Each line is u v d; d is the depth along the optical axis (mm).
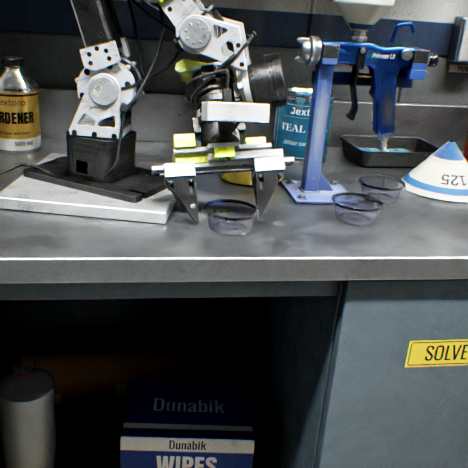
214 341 1544
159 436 1130
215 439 1135
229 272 820
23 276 775
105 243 826
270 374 1288
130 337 1501
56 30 1234
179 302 1487
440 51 1376
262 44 1309
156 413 1186
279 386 1218
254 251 837
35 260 771
